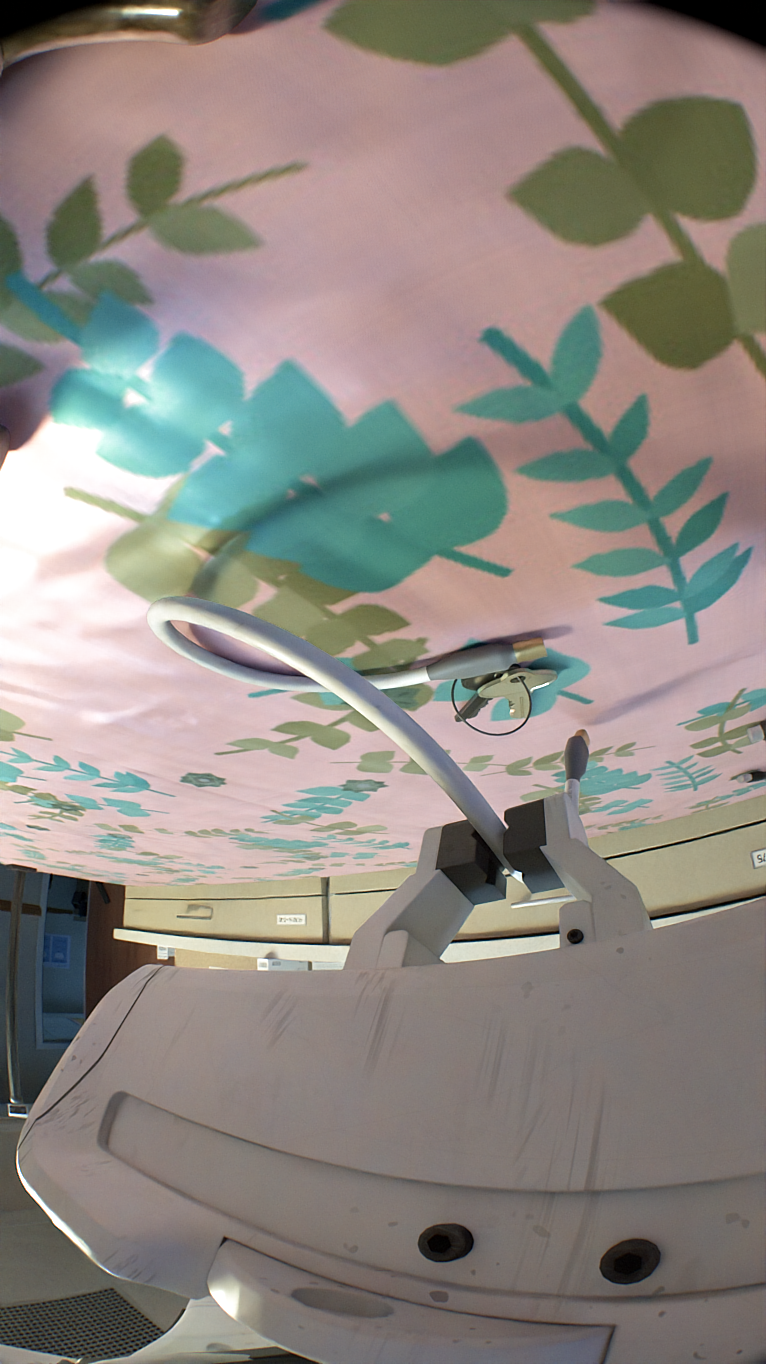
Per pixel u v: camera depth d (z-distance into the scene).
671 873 0.554
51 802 0.331
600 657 0.167
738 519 0.100
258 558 0.116
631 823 0.509
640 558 0.118
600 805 0.398
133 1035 0.082
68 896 6.273
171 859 0.599
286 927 0.902
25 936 2.837
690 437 0.080
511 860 0.094
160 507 0.097
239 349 0.065
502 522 0.108
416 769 0.272
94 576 0.116
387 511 0.104
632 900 0.066
